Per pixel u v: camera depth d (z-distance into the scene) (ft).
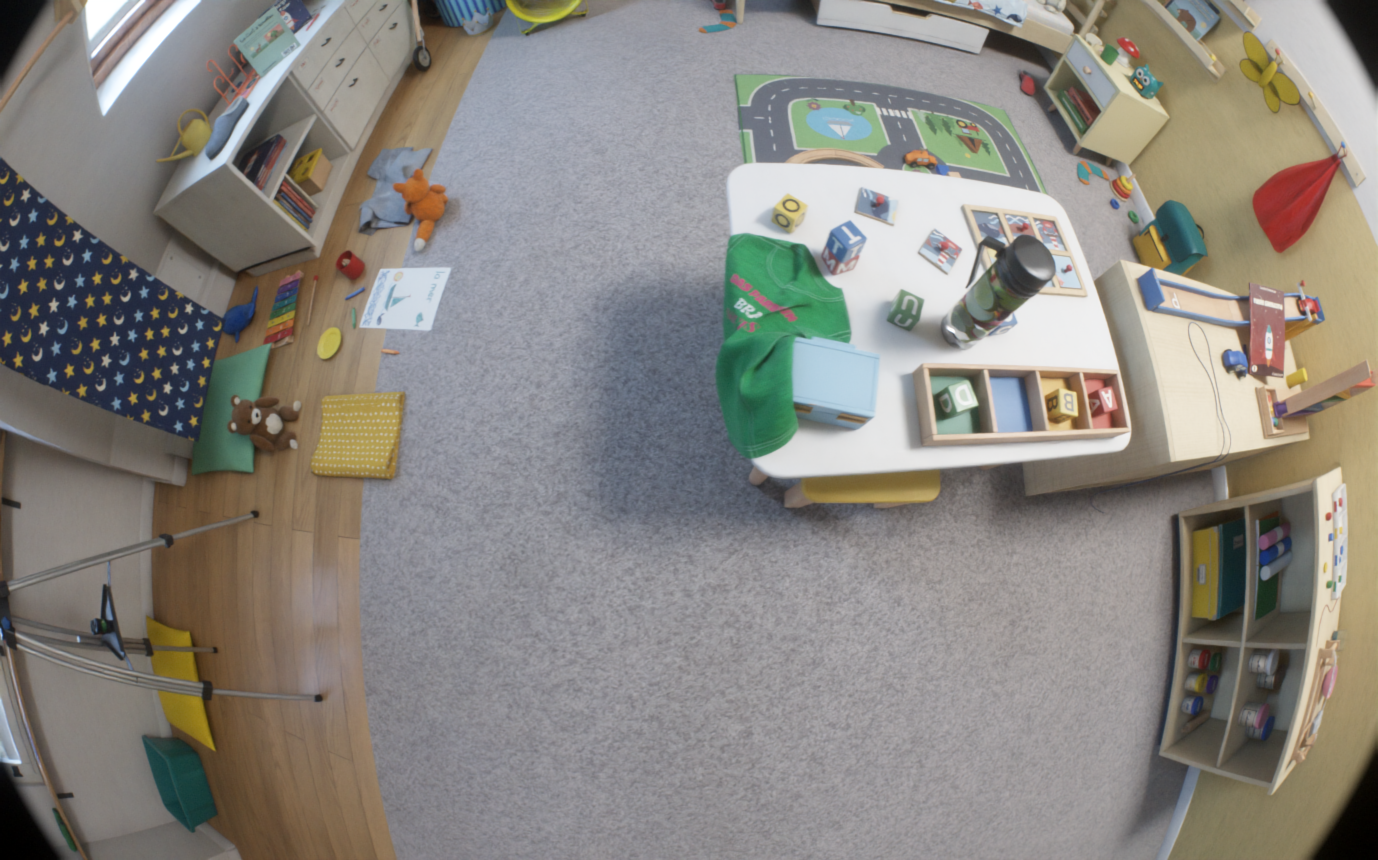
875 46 4.927
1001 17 4.003
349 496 3.707
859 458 2.035
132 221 2.283
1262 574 1.875
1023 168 4.301
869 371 1.893
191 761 2.653
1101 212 4.166
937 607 3.273
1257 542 2.013
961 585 3.301
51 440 1.393
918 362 2.131
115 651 1.436
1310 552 1.483
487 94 4.934
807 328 2.081
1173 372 1.931
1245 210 2.239
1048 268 1.419
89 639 1.300
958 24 4.454
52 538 1.727
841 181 2.414
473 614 3.425
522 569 3.506
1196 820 1.668
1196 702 2.291
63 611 1.633
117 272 1.445
